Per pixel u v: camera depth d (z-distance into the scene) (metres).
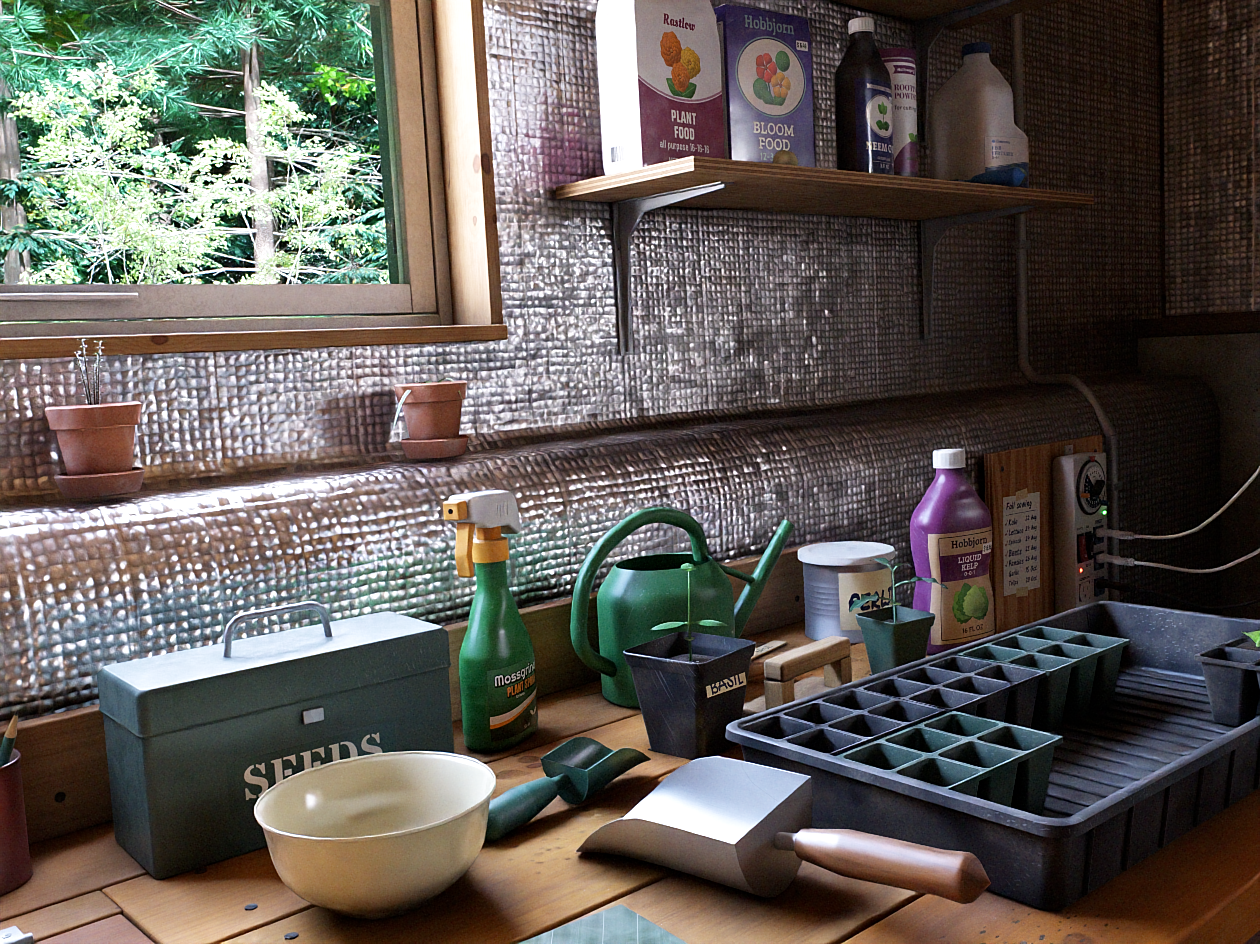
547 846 0.833
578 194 1.405
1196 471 2.289
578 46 1.456
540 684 1.198
